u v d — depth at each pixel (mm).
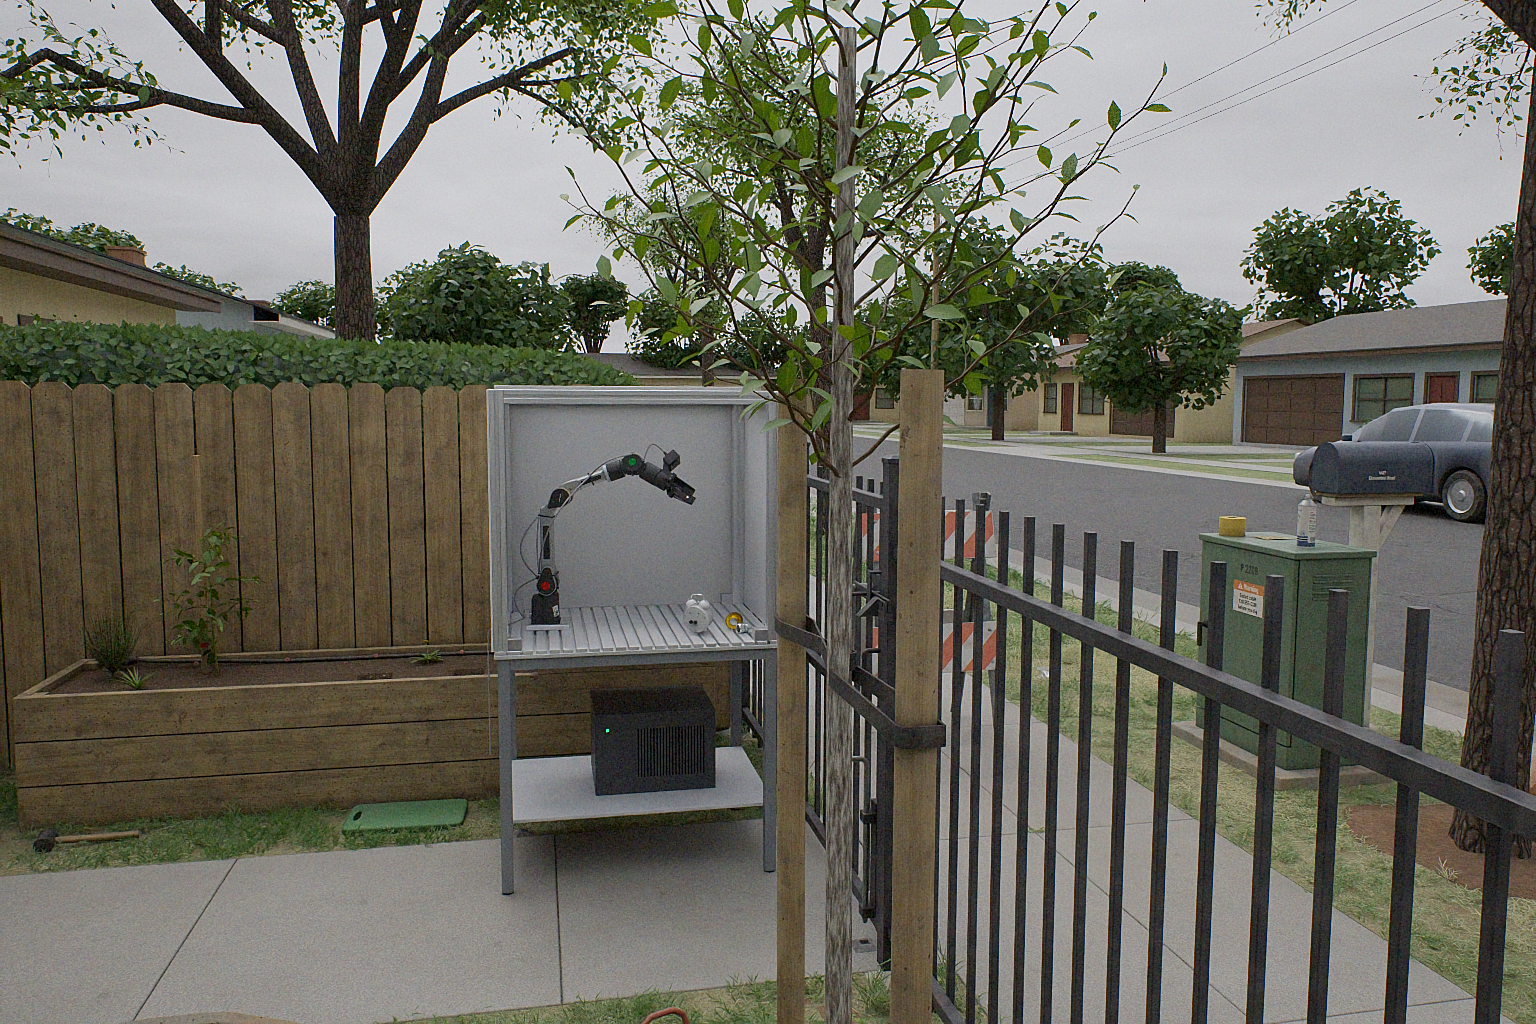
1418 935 3132
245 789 3993
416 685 4085
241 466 4485
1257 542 4612
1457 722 5217
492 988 2815
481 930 3122
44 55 5542
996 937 2302
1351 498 4999
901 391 1223
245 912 3225
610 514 3962
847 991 1585
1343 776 4357
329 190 7198
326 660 4493
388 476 4604
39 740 3837
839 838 1556
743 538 4029
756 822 3927
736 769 3832
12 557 4342
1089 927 3155
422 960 2954
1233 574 4701
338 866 3544
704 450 4011
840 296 1450
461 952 2997
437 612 4692
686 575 4038
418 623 4681
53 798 3863
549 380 5128
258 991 2796
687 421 3989
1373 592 5067
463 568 4700
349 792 4069
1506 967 2971
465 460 4662
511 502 3887
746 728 4958
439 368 4976
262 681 4177
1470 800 1078
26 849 3704
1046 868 2056
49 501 4351
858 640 3266
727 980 2859
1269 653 1420
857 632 3263
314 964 2931
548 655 3298
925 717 1240
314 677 4238
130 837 3759
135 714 3894
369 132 6935
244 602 4532
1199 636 4882
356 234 7370
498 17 7032
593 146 8010
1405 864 1209
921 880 1256
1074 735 4996
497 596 3253
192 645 4502
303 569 4565
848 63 1469
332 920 3178
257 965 2924
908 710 1241
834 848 1558
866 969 2917
